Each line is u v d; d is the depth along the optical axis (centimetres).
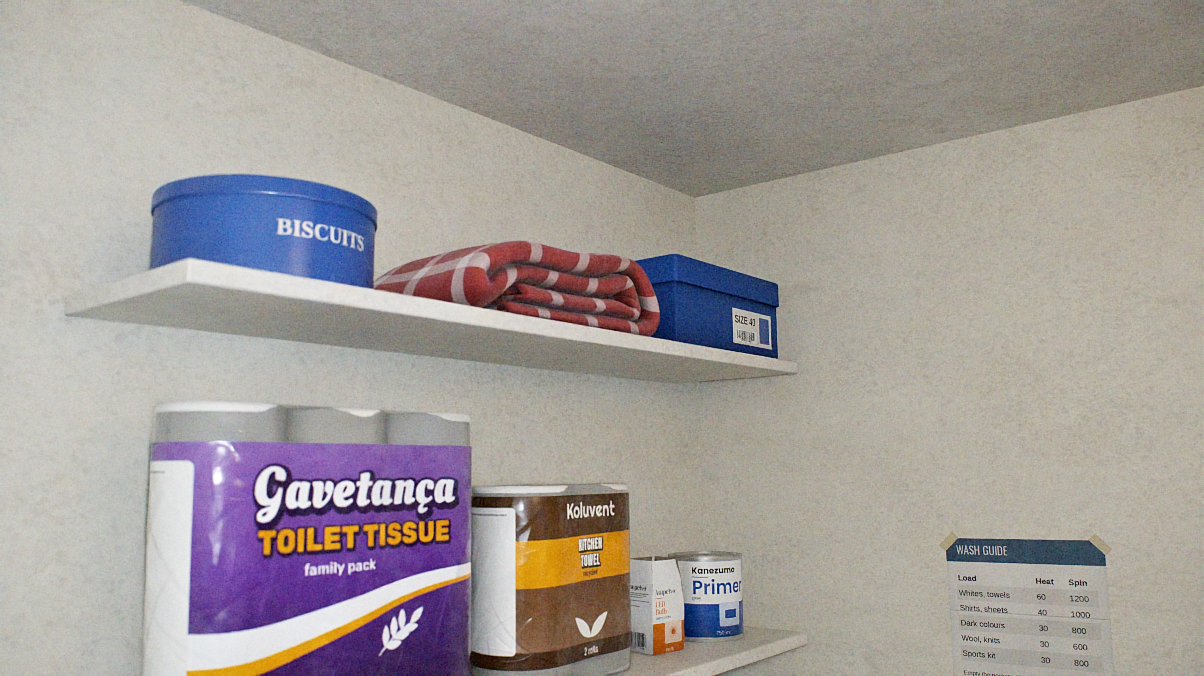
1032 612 125.6
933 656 133.4
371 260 86.7
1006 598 127.9
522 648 100.7
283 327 91.6
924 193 141.2
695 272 125.9
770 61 111.6
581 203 142.7
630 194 152.8
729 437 158.5
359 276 83.7
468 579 95.0
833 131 135.2
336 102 109.1
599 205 146.1
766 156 145.9
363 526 84.9
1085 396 124.3
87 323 85.0
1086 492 123.0
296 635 78.9
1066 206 128.1
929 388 137.8
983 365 133.2
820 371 149.2
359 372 108.1
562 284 105.3
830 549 145.1
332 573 82.1
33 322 81.4
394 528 87.9
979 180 136.1
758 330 138.4
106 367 86.0
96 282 86.0
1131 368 121.0
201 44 96.4
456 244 121.8
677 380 151.3
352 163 110.1
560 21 101.0
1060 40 106.0
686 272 124.1
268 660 76.4
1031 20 101.2
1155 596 116.6
